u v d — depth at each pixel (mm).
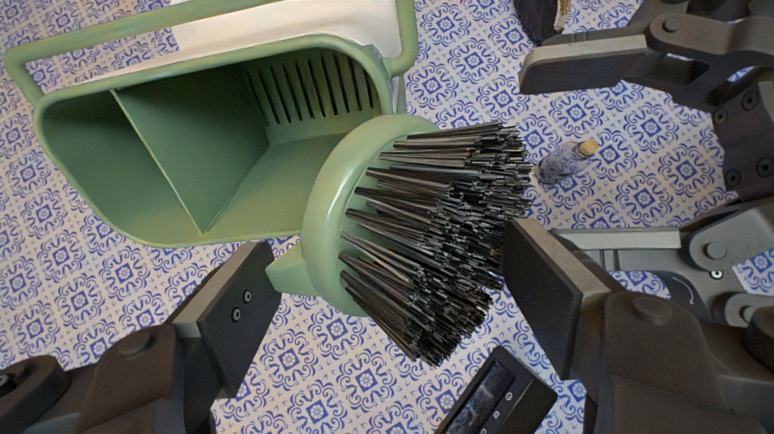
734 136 109
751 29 95
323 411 405
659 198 428
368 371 410
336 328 421
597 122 450
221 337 68
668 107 448
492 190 85
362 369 411
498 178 89
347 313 98
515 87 465
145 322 435
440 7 493
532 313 78
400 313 72
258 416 408
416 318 78
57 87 504
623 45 108
